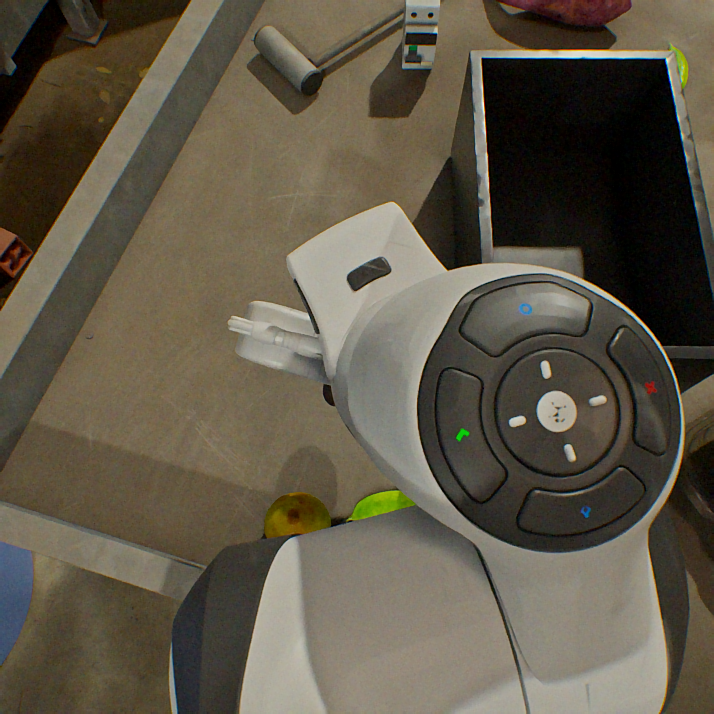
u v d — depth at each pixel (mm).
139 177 627
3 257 1404
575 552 150
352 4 761
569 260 621
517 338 151
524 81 573
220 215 658
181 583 464
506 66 557
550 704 185
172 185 672
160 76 635
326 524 506
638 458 150
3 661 1154
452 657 184
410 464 156
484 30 744
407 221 297
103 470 565
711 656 505
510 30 744
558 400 151
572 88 579
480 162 509
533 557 151
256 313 346
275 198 665
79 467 566
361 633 186
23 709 1131
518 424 148
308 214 657
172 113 647
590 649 177
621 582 169
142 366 600
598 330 154
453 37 741
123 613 1185
